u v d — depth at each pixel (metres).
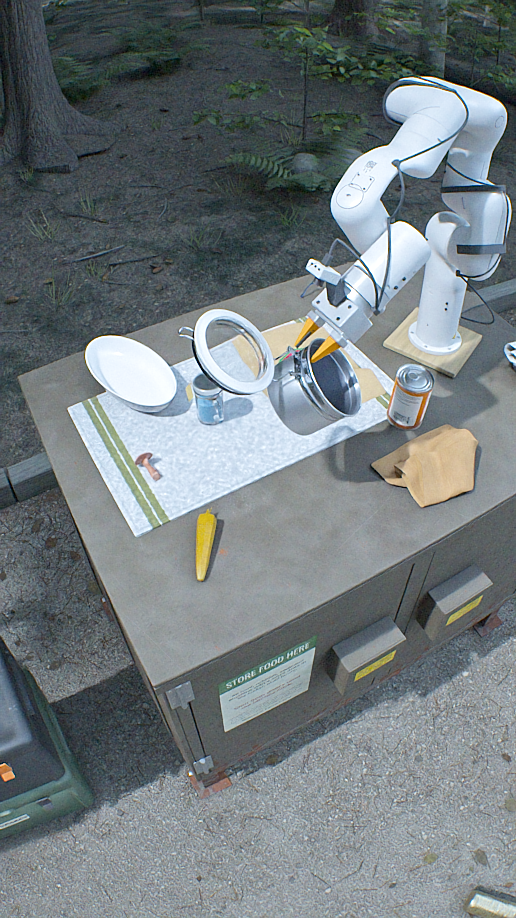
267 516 1.123
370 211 0.864
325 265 0.861
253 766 1.719
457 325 1.364
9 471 2.335
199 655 0.952
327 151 3.754
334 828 1.584
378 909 1.409
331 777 1.689
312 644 1.208
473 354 1.410
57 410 1.312
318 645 1.229
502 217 1.079
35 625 2.027
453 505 1.128
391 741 1.753
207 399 1.203
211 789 1.667
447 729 1.765
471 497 1.139
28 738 1.193
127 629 0.982
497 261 1.134
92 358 1.375
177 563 1.063
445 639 1.718
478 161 1.058
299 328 1.454
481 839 1.521
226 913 1.420
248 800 1.650
